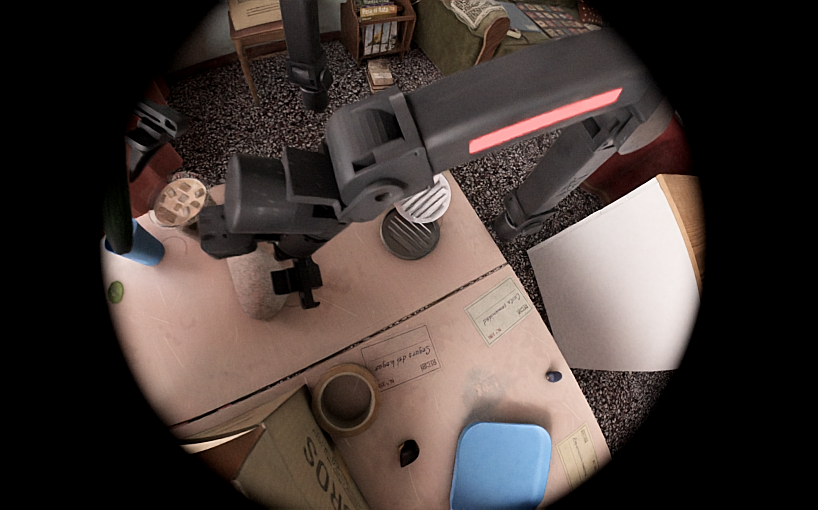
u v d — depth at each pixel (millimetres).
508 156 1677
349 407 407
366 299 473
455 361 461
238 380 391
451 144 176
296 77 496
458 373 454
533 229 469
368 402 414
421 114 175
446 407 431
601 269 992
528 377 471
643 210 800
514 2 1721
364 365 433
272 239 265
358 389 419
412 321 473
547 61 163
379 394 379
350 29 1533
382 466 382
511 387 460
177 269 432
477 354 472
